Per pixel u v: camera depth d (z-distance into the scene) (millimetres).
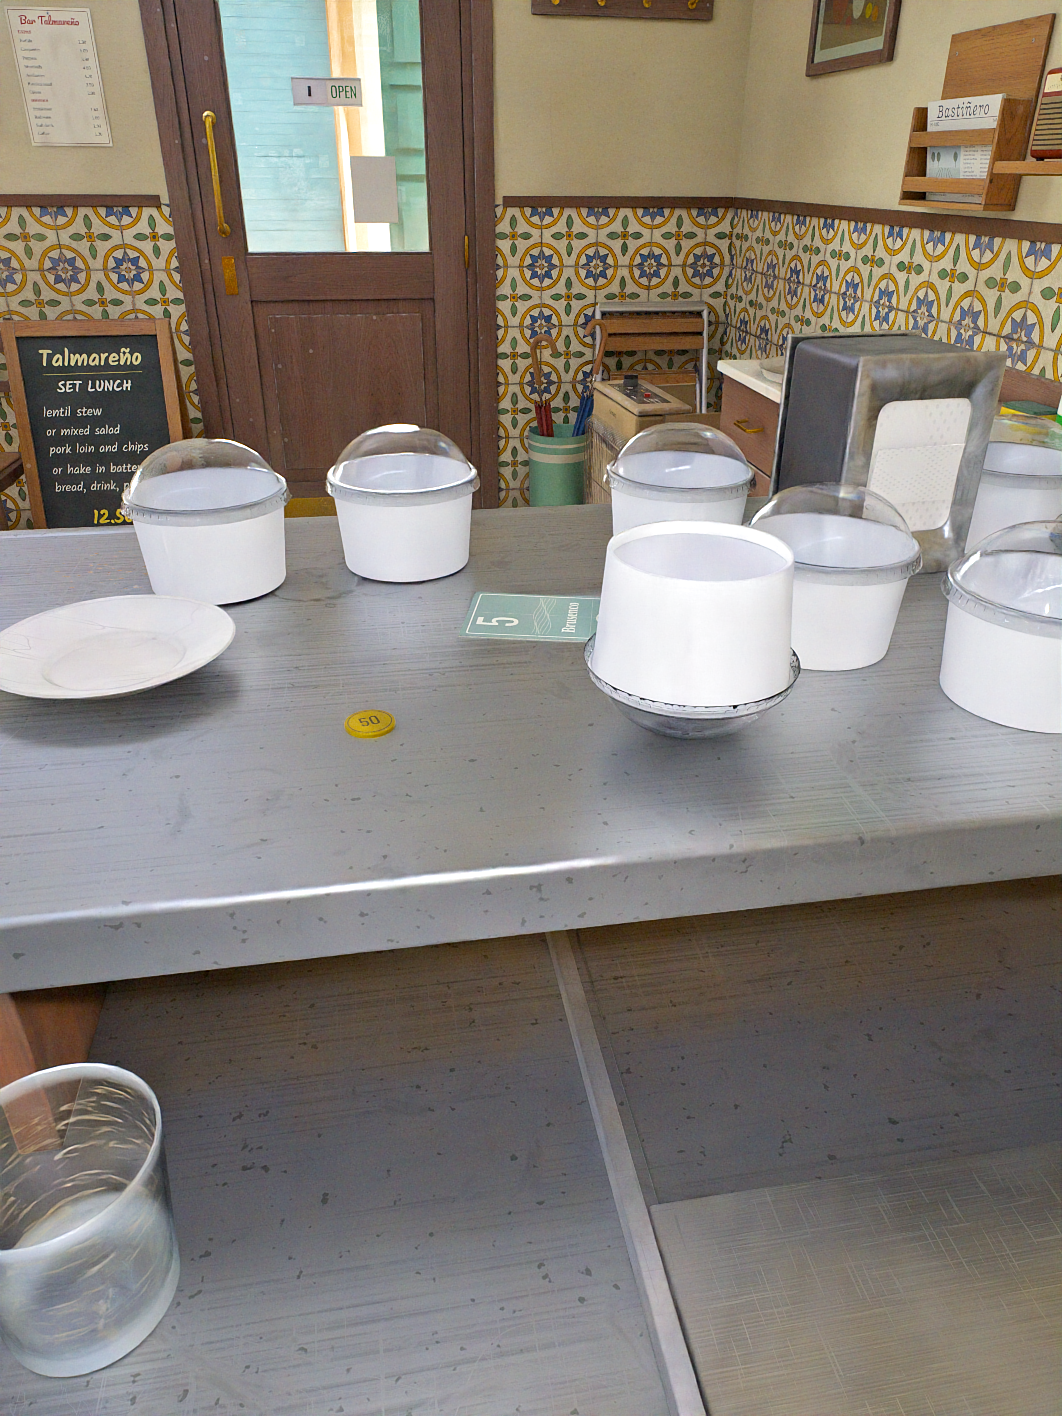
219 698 496
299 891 367
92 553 679
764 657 423
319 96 3178
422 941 386
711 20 3256
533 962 588
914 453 609
